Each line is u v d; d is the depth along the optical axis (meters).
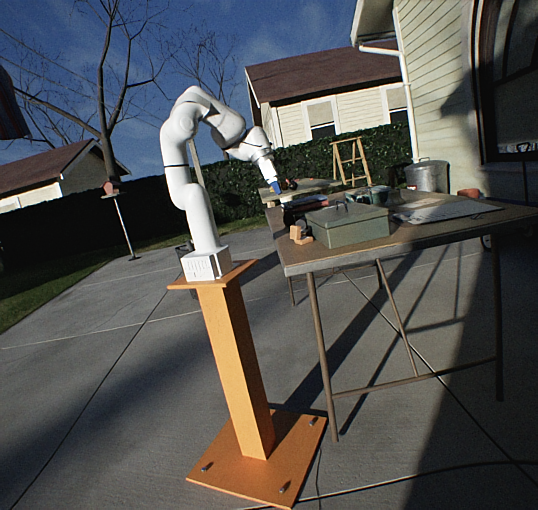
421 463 1.005
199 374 1.806
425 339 1.673
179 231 7.802
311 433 1.234
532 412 1.095
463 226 0.878
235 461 1.177
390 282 2.455
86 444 1.413
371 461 1.065
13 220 7.670
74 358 2.322
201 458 1.220
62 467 1.298
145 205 7.650
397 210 1.267
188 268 0.984
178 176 1.046
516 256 2.377
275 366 1.725
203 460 1.209
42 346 2.655
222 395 1.588
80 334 2.758
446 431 1.099
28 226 7.658
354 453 1.115
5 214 7.602
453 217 0.975
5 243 7.804
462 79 3.217
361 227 0.929
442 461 0.992
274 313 2.349
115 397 1.751
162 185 7.545
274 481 1.060
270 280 3.065
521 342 1.444
